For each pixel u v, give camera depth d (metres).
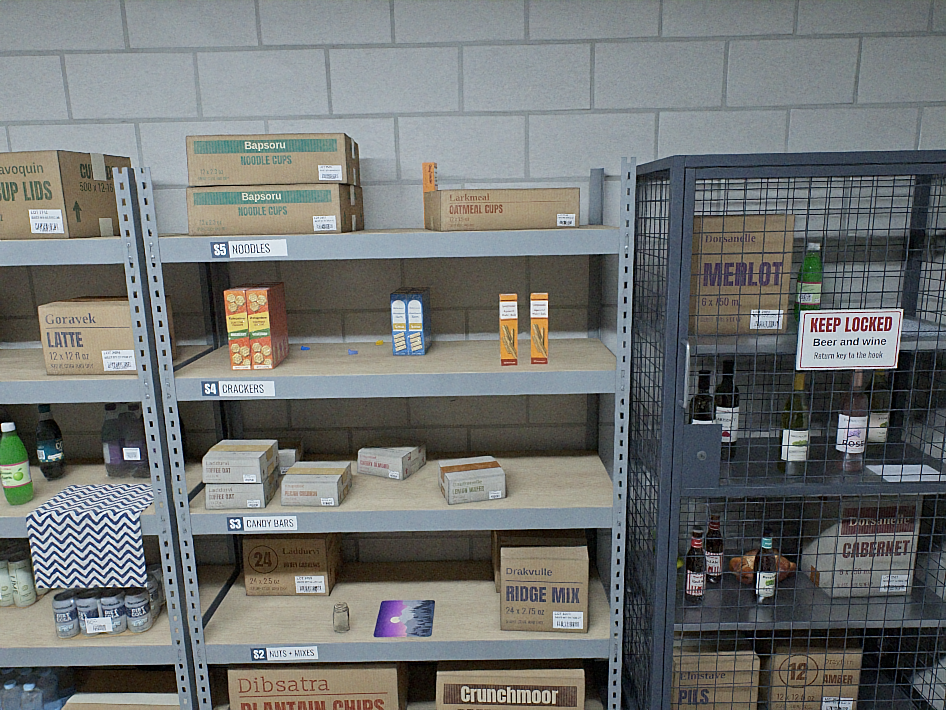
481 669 2.024
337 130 2.098
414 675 2.408
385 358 1.960
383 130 2.097
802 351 1.717
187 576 1.891
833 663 2.096
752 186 2.129
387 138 2.102
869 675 2.318
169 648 1.941
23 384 1.780
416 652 1.941
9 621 2.069
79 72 2.066
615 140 2.102
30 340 2.239
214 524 1.861
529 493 1.942
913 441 2.295
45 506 1.908
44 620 2.070
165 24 2.038
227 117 2.093
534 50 2.048
